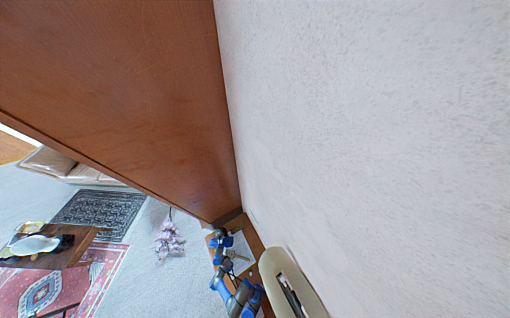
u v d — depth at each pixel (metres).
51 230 1.630
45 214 2.035
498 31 0.054
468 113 0.067
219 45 0.286
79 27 0.185
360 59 0.095
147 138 0.352
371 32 0.085
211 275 1.627
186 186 0.617
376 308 0.194
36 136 0.237
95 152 0.311
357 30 0.090
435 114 0.076
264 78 0.199
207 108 0.379
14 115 0.211
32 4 0.158
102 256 1.723
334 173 0.158
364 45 0.090
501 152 0.064
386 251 0.141
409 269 0.127
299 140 0.188
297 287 0.434
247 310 0.837
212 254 1.175
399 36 0.076
